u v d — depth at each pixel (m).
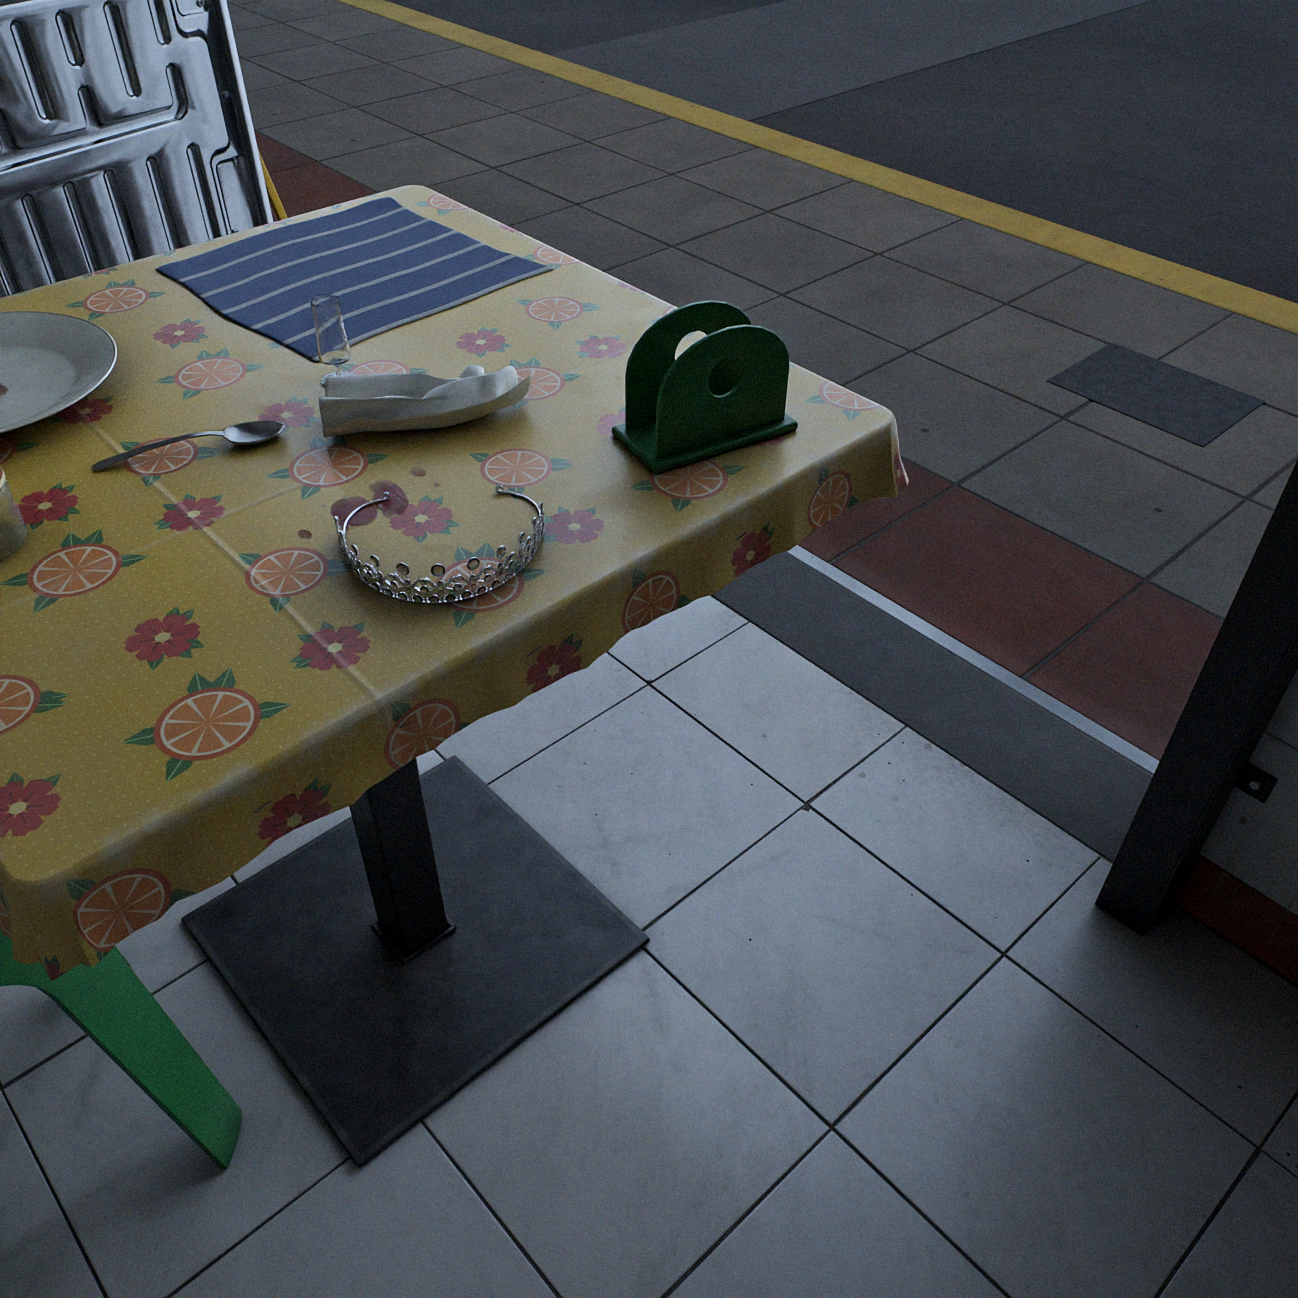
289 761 0.627
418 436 0.875
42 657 0.681
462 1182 1.186
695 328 0.845
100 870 0.574
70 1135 1.220
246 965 1.369
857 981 1.370
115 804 0.596
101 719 0.643
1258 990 1.366
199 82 1.782
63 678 0.668
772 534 0.851
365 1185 1.183
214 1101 1.179
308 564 0.752
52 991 0.949
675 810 1.568
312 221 1.192
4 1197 1.171
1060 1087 1.271
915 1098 1.260
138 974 1.367
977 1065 1.290
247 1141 1.217
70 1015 0.976
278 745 0.629
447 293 1.065
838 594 1.928
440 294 1.063
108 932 0.593
